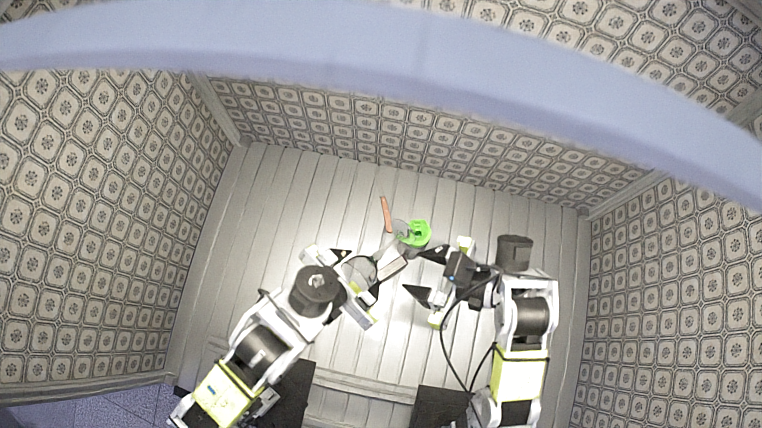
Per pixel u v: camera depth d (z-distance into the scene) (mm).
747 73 319
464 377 827
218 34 111
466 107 112
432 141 831
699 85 398
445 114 716
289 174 1004
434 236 944
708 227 472
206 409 382
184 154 789
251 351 388
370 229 950
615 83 105
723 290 401
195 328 851
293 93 763
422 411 746
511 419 411
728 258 404
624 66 443
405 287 575
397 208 970
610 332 729
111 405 1424
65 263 456
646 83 107
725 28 283
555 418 766
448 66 105
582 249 928
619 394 609
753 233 352
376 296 562
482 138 764
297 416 741
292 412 737
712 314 414
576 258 923
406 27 111
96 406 1411
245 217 960
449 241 939
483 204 975
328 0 116
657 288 596
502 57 107
